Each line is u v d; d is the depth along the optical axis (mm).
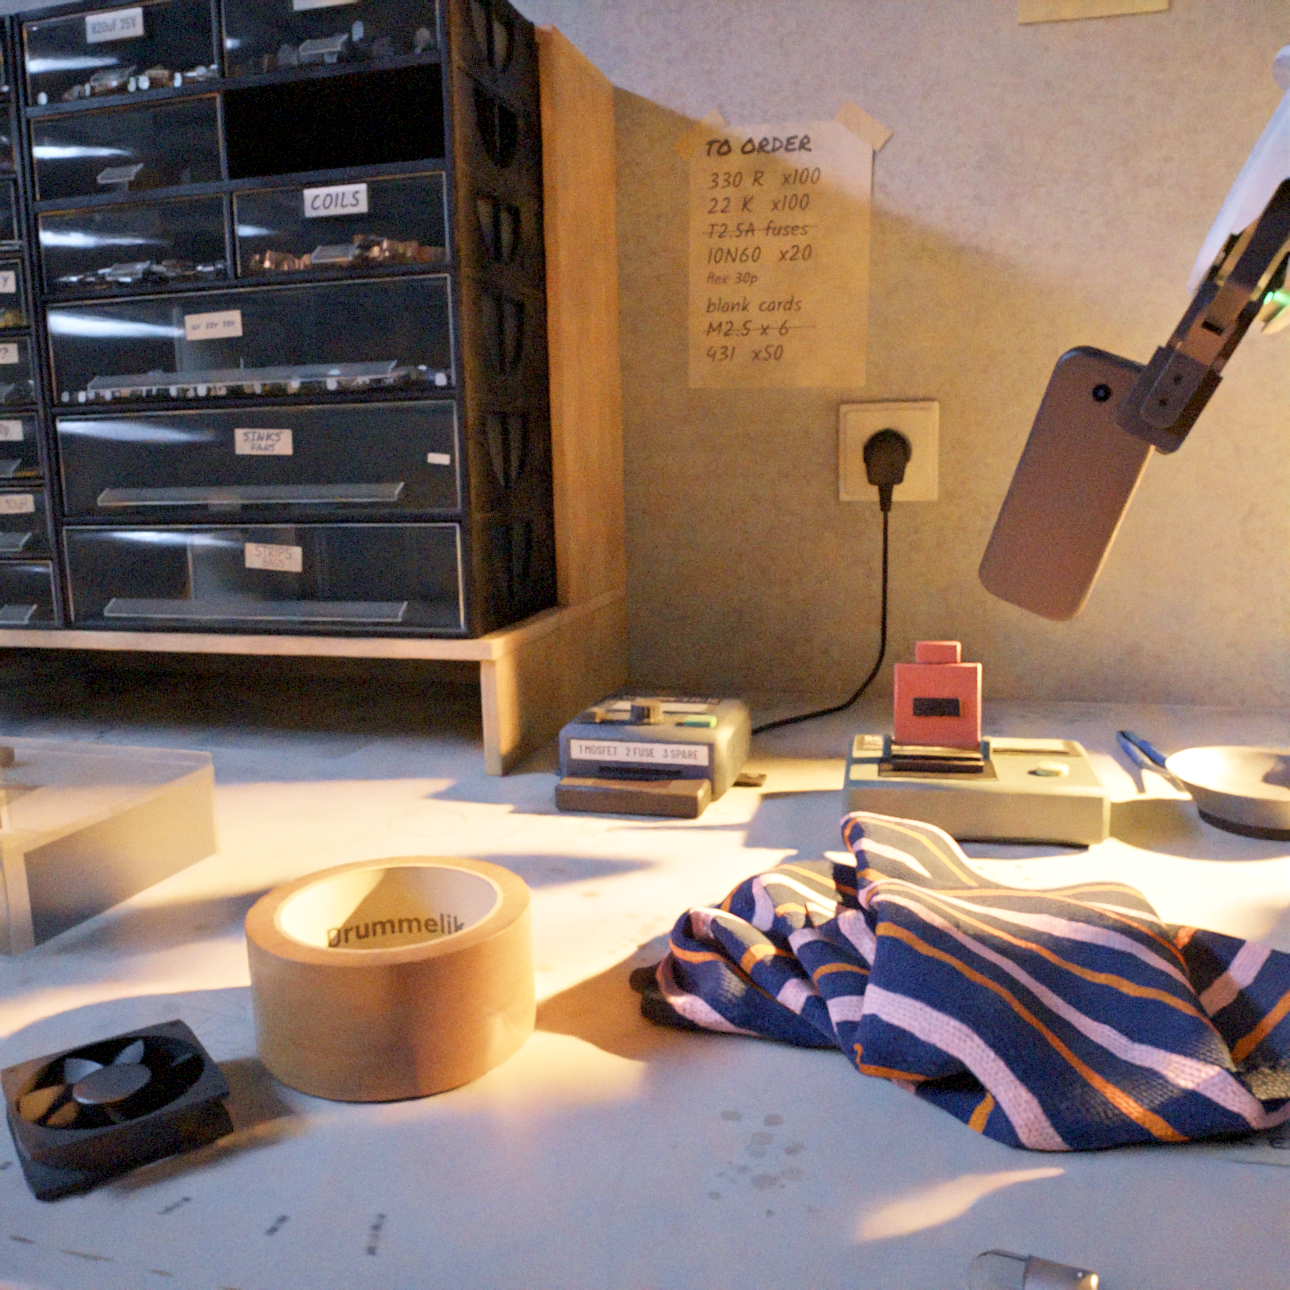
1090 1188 325
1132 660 925
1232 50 835
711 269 959
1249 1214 311
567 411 860
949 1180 331
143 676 1118
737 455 981
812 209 931
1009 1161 339
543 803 695
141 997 455
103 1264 302
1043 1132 338
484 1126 364
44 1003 450
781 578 989
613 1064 400
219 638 783
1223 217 479
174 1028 397
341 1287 293
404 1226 317
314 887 439
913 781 606
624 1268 299
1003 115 884
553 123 822
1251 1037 390
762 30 919
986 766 626
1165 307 876
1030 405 914
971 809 599
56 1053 380
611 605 981
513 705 767
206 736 876
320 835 645
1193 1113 338
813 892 493
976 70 883
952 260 911
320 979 371
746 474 982
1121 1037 368
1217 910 513
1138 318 883
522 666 782
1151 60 851
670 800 658
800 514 975
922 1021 358
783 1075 390
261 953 384
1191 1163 334
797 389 959
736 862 590
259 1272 299
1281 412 867
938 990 365
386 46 697
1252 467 879
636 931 509
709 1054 405
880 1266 297
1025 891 469
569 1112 371
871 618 974
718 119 938
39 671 1157
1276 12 824
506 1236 312
